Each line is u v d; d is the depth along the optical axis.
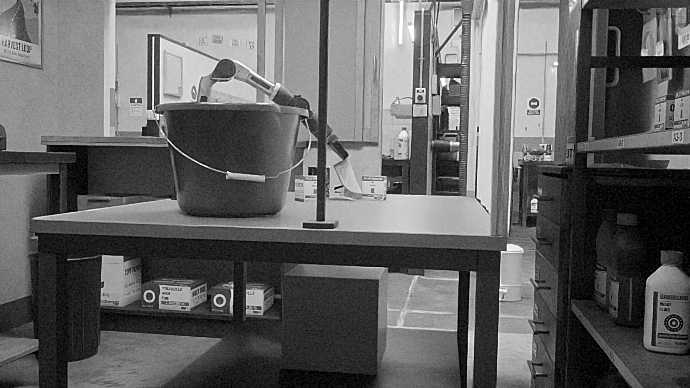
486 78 2.009
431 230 1.268
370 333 1.993
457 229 1.296
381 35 3.340
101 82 3.596
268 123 1.410
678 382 1.068
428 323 3.594
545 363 1.973
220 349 2.230
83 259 2.789
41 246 1.341
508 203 1.193
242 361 2.104
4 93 3.210
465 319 2.485
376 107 3.327
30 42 3.387
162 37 6.222
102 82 3.595
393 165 5.197
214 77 1.973
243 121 1.385
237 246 1.280
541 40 9.459
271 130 1.426
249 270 3.511
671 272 1.221
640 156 2.555
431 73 5.446
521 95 9.539
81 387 2.504
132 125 10.527
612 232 1.577
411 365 2.098
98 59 3.593
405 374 2.009
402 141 5.105
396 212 1.684
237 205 1.428
